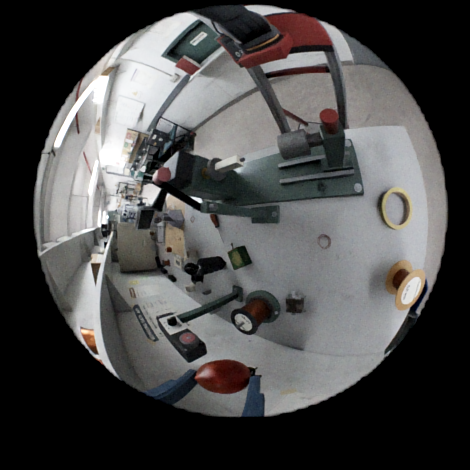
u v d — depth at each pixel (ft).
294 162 1.078
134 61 1.964
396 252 0.532
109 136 6.596
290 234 1.155
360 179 0.759
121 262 2.443
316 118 3.545
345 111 1.202
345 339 0.608
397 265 0.496
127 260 2.583
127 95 3.870
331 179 0.916
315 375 0.426
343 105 1.126
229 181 1.432
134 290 1.864
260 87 1.620
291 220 1.162
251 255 1.392
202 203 0.765
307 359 0.681
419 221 0.390
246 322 0.930
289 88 4.166
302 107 3.854
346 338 0.606
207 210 0.740
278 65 3.530
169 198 2.895
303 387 0.320
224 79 4.529
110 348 0.211
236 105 6.164
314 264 0.984
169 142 7.245
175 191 0.666
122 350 0.410
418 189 0.399
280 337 1.028
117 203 28.760
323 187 0.958
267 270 1.257
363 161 0.764
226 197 1.470
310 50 0.599
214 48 2.812
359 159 0.786
